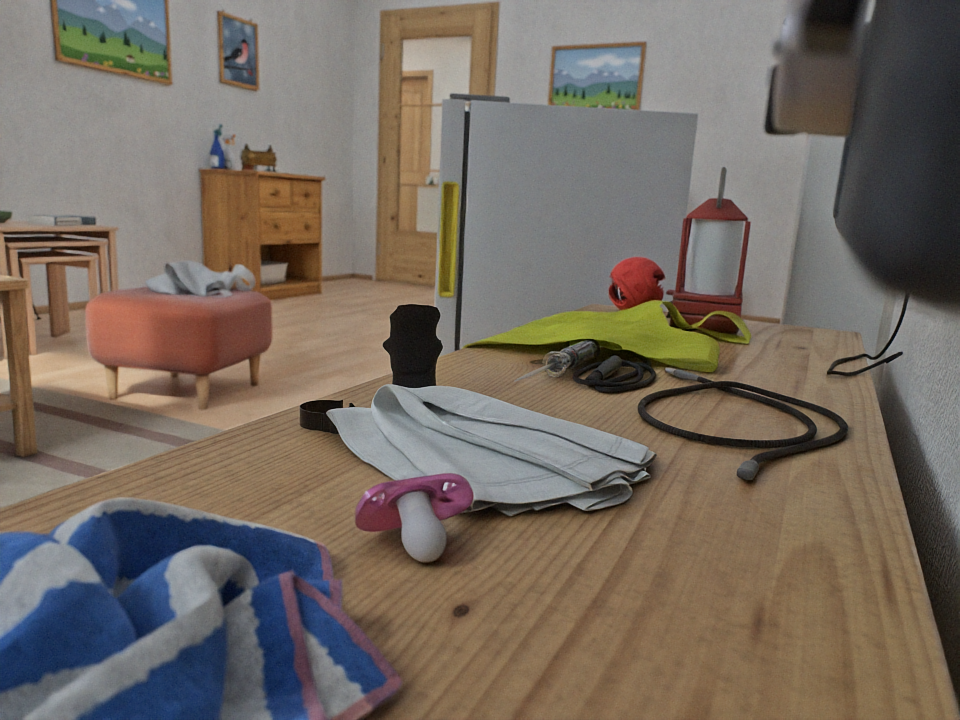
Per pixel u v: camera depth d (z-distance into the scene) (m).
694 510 0.391
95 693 0.173
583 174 1.270
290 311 4.213
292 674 0.222
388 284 5.788
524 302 1.313
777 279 4.663
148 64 4.077
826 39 0.094
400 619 0.275
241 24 4.642
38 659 0.194
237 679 0.219
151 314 2.172
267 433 0.478
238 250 4.470
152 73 4.107
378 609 0.281
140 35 4.009
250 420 2.175
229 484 0.393
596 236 1.295
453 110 1.235
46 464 1.749
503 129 1.246
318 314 4.160
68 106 3.713
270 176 4.510
